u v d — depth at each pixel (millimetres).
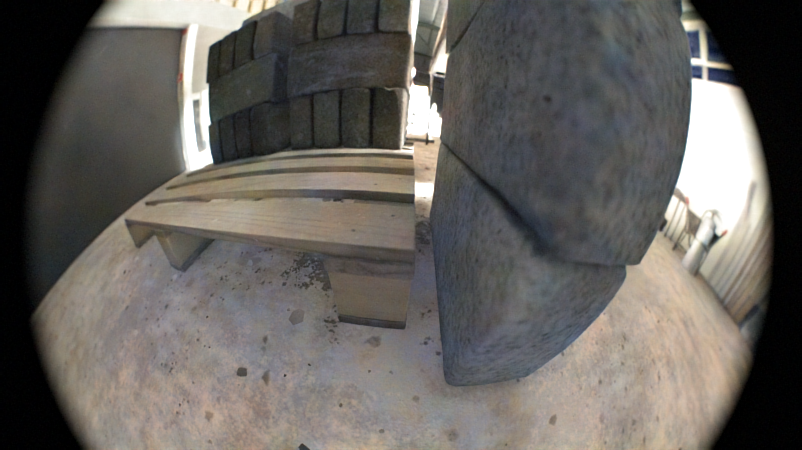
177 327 186
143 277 229
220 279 309
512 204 116
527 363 160
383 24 362
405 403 188
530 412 154
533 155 84
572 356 209
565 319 110
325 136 615
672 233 855
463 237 213
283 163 492
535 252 97
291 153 612
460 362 160
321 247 207
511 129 104
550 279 88
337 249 207
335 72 479
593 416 104
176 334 175
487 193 163
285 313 279
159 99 629
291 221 231
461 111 227
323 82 499
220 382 152
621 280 85
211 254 365
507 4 53
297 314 275
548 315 106
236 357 195
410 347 256
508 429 142
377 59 453
